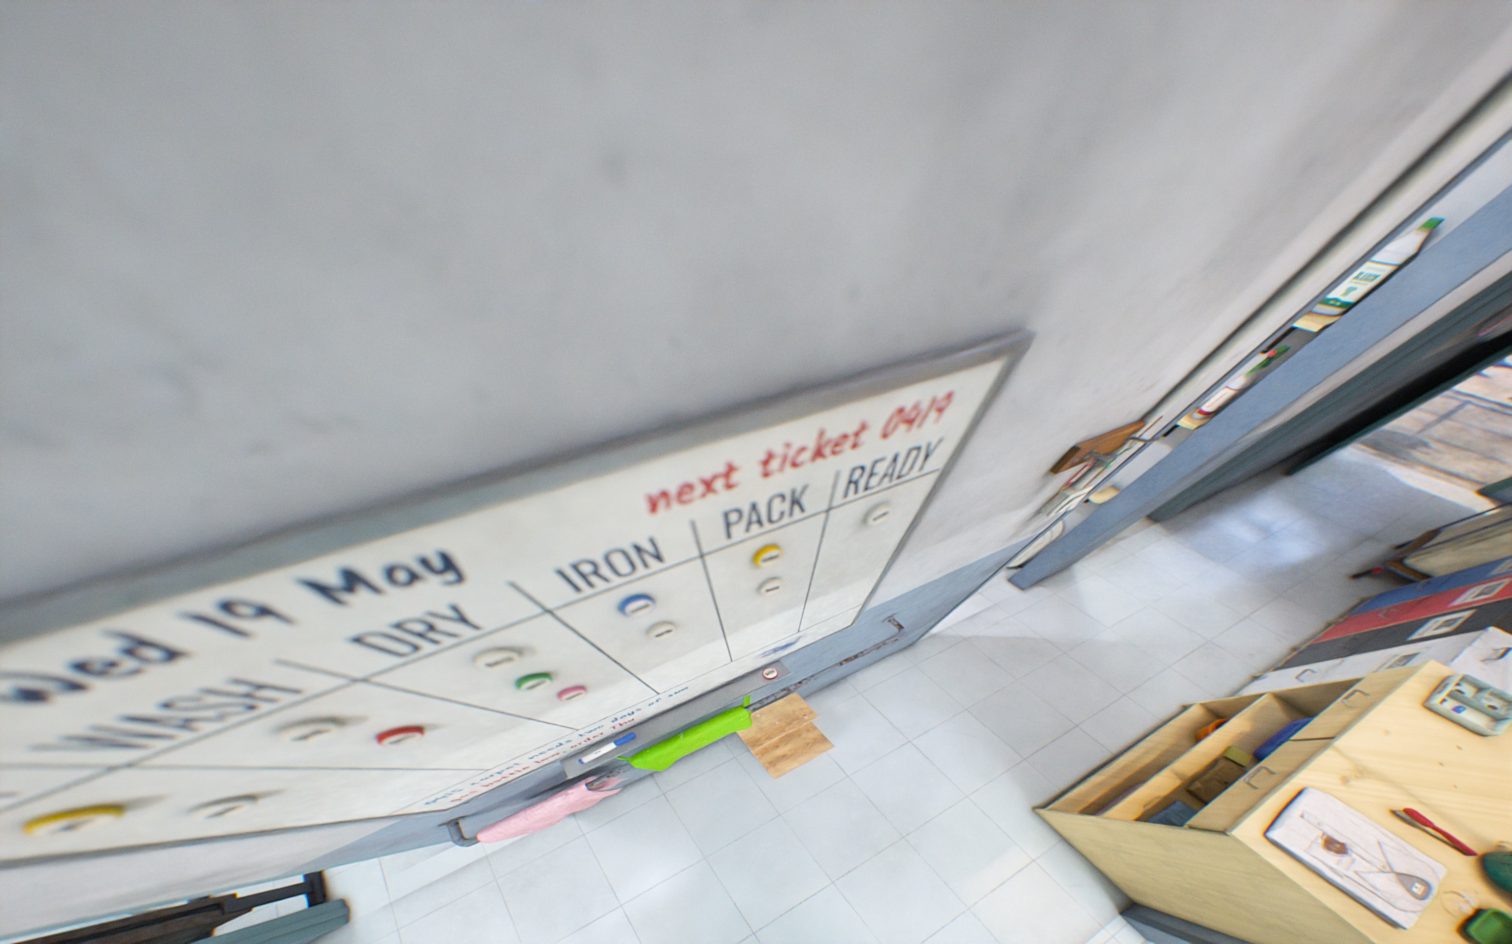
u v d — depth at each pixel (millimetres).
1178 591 2325
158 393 147
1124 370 491
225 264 129
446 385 185
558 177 146
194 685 253
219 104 107
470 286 160
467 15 112
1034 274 291
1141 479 1535
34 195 107
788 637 814
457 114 125
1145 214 290
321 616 252
